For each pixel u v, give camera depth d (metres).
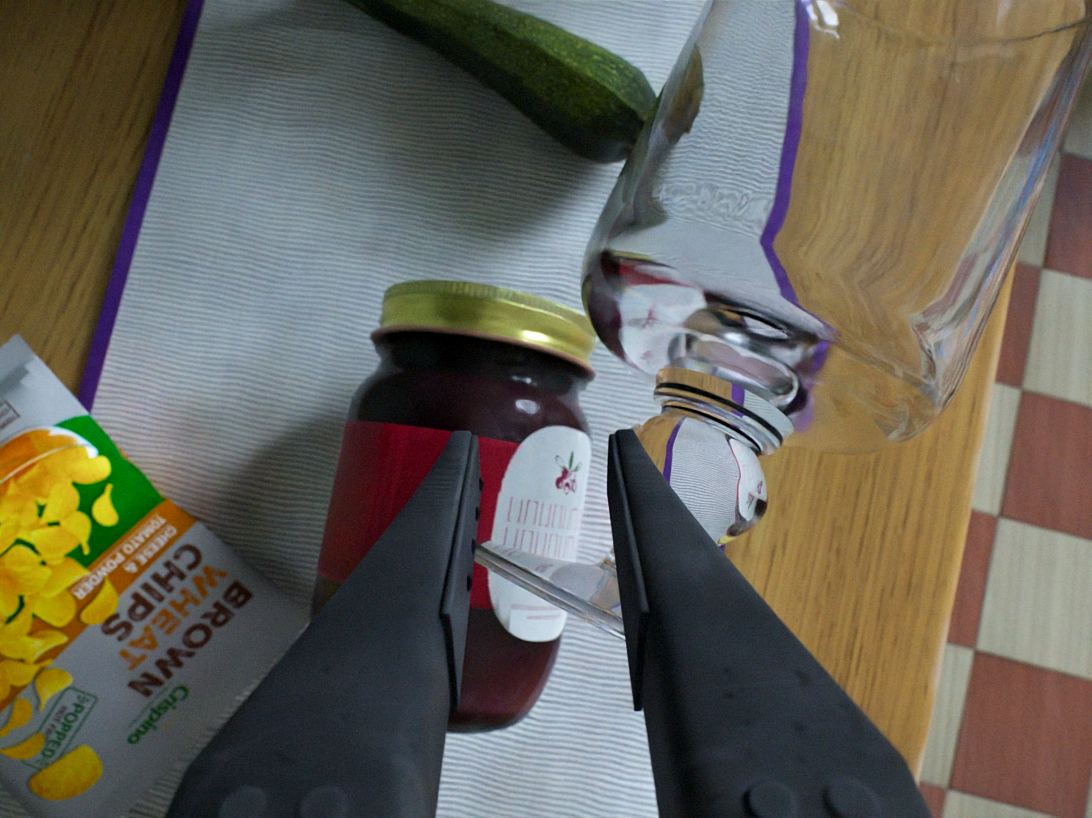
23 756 0.249
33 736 0.249
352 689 0.084
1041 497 1.162
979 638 1.133
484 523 0.214
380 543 0.109
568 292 0.304
